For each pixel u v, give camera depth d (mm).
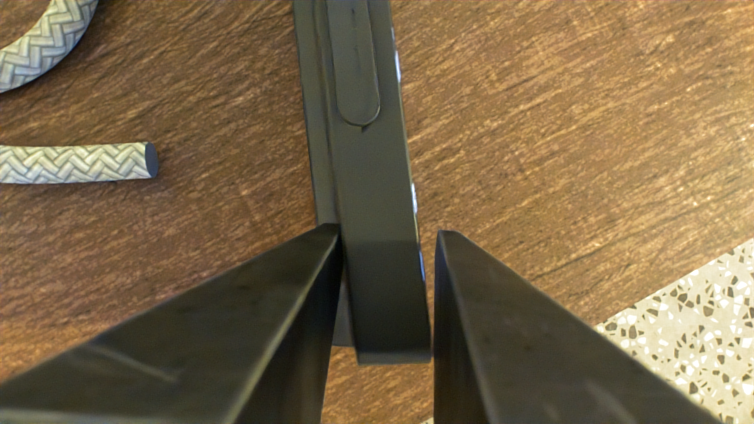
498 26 189
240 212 180
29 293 174
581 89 189
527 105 187
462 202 184
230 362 58
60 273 175
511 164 185
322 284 102
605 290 184
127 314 175
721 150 189
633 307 185
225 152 181
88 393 51
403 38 187
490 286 90
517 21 189
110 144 171
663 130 189
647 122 189
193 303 75
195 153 180
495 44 188
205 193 179
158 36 183
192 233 178
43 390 51
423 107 185
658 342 184
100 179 171
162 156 180
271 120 182
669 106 190
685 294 186
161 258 177
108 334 64
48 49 170
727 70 192
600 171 187
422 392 178
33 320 174
